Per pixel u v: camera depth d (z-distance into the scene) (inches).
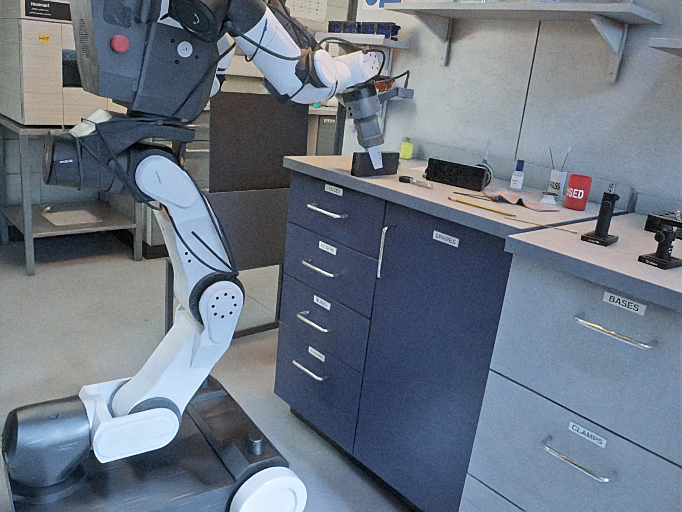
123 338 95.22
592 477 39.02
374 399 62.11
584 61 59.75
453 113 73.18
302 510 58.83
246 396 82.85
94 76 43.96
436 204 50.92
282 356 74.42
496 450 46.87
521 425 44.78
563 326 41.13
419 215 54.20
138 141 49.58
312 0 168.35
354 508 63.60
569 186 54.73
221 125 80.23
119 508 50.88
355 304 62.54
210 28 39.76
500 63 67.24
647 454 37.54
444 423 54.99
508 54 66.30
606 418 39.45
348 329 63.92
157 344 94.60
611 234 46.49
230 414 65.25
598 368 39.49
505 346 45.05
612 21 53.92
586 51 59.45
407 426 58.82
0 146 125.00
